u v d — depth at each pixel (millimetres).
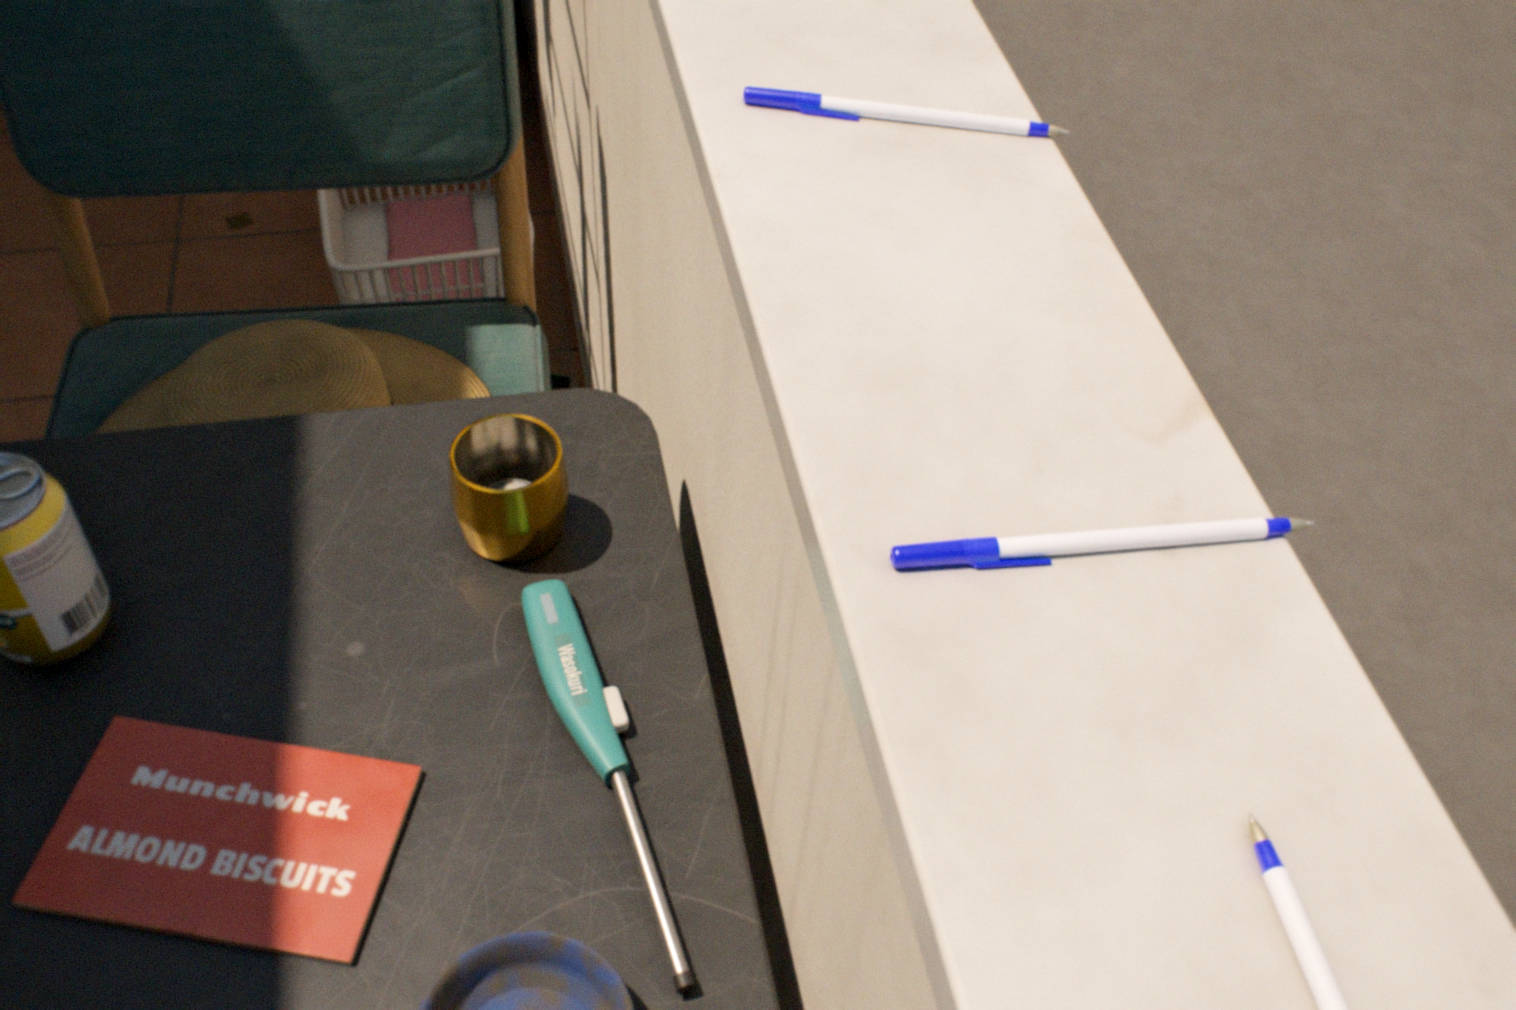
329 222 1976
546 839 731
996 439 509
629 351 1285
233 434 913
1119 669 443
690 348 882
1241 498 495
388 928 694
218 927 684
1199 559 475
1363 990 376
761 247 577
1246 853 401
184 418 1137
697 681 802
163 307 2073
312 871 706
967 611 455
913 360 535
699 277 812
